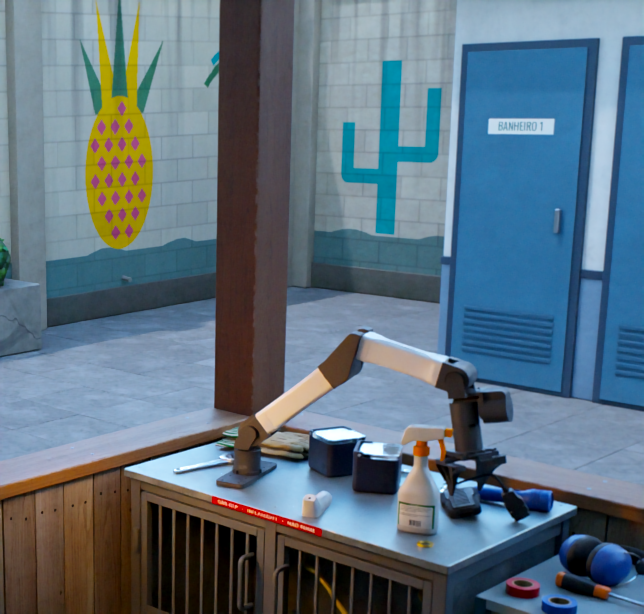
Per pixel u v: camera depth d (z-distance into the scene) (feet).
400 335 31.225
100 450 10.069
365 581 10.154
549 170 24.067
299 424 10.711
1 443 22.333
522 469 9.310
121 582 10.336
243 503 8.897
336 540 8.282
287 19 10.446
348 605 10.331
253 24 10.290
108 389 26.216
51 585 9.813
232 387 11.140
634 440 21.603
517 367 25.277
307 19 37.244
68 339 31.692
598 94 23.218
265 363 11.017
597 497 8.645
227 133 10.699
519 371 25.258
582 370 24.339
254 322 10.829
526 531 8.229
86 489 9.885
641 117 22.555
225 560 10.717
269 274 10.848
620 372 23.616
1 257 29.333
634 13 22.466
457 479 8.529
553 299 24.441
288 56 10.532
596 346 24.040
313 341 30.719
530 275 24.731
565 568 8.091
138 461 10.221
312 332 31.863
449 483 8.639
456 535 8.160
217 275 11.057
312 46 37.273
